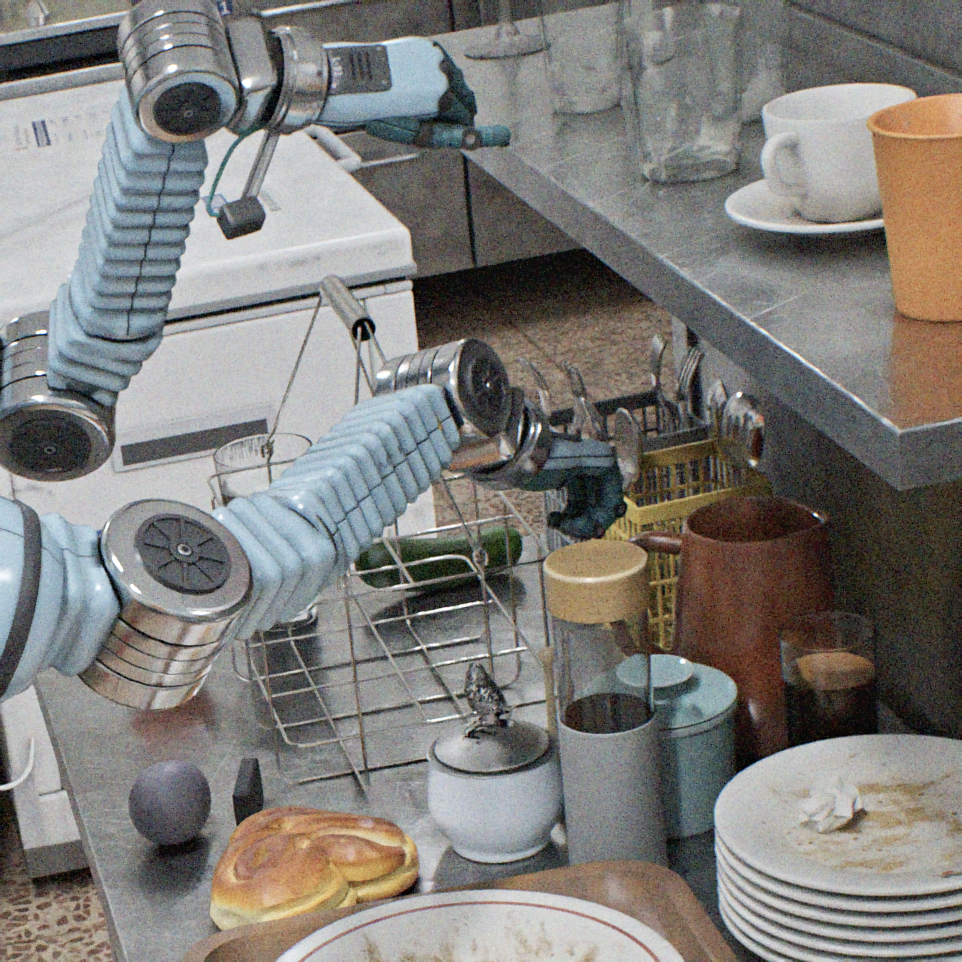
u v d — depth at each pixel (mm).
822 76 1861
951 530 1842
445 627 2251
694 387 2332
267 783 2038
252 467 2193
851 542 2034
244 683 2210
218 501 2132
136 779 2078
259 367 3507
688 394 2338
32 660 1469
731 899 1696
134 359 1825
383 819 1887
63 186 3948
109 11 4652
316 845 1833
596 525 1866
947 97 1376
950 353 1316
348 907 1769
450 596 2308
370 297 3496
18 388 1862
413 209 5607
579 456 1828
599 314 5779
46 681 2275
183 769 1953
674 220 1597
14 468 1909
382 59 1662
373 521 1641
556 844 1884
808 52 1914
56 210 3824
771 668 1902
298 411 3537
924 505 1881
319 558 1577
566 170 1737
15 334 1892
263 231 3552
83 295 1801
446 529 2015
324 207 3616
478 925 1722
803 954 1644
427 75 1660
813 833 1698
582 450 1833
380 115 1663
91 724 2182
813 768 1761
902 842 1671
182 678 1532
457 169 5586
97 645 1516
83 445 1883
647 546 1951
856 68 1834
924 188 1329
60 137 4243
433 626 2256
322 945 1719
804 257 1493
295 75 1639
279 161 3886
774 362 1378
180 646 1508
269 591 1559
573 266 6127
